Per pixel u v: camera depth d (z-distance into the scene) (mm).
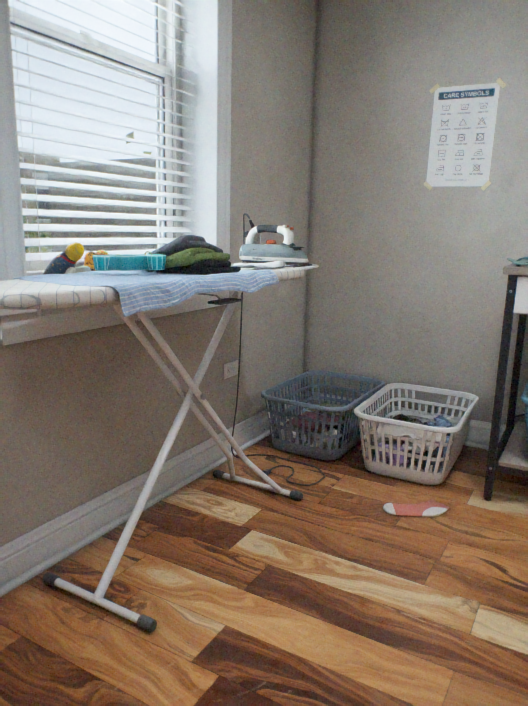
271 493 2238
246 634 1458
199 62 2191
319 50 2839
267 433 2858
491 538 1944
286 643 1430
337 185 2915
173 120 2244
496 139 2516
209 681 1305
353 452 2670
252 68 2383
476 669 1359
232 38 2236
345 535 1942
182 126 2232
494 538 1945
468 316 2706
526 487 2342
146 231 2079
